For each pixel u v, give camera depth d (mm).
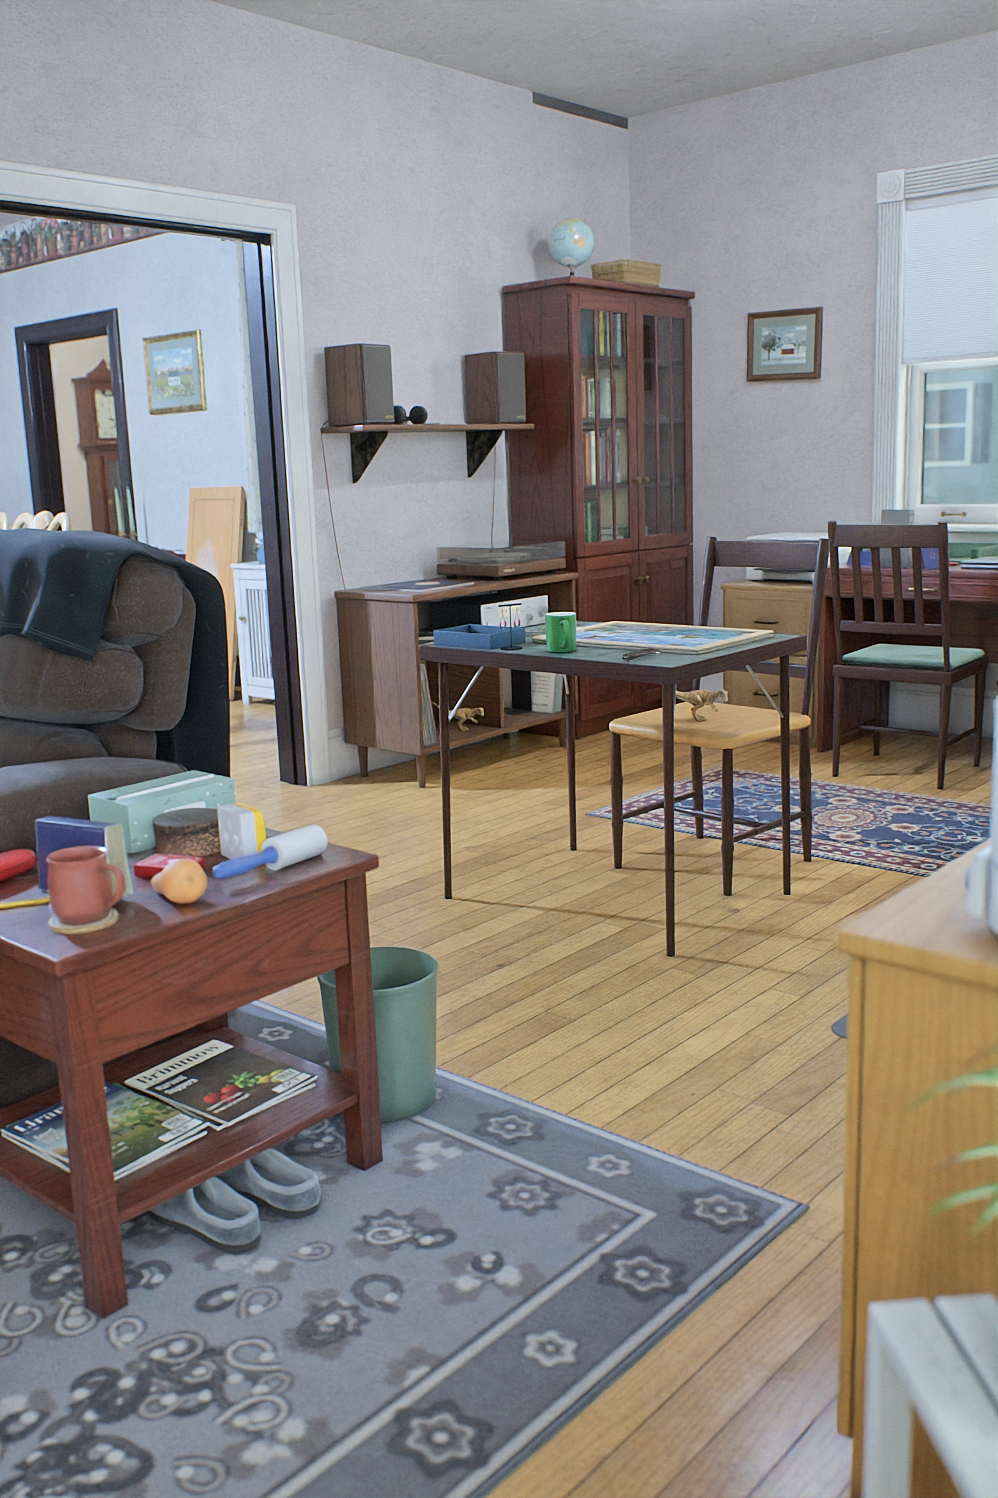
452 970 3199
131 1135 2114
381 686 5005
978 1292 1378
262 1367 1791
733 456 6099
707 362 6100
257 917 2047
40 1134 2127
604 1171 2255
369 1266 2010
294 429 4852
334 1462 1614
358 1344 1831
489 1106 2499
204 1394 1742
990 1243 1359
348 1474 1594
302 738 5073
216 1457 1629
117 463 11050
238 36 4505
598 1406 1705
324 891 2147
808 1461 1597
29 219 7963
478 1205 2166
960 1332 1006
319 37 4762
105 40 4140
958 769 4997
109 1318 1907
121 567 2550
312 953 2142
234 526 6991
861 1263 1468
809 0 4617
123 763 2529
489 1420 1676
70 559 2553
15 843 2260
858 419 5666
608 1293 1924
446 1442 1641
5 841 2244
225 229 4552
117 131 4206
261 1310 1914
